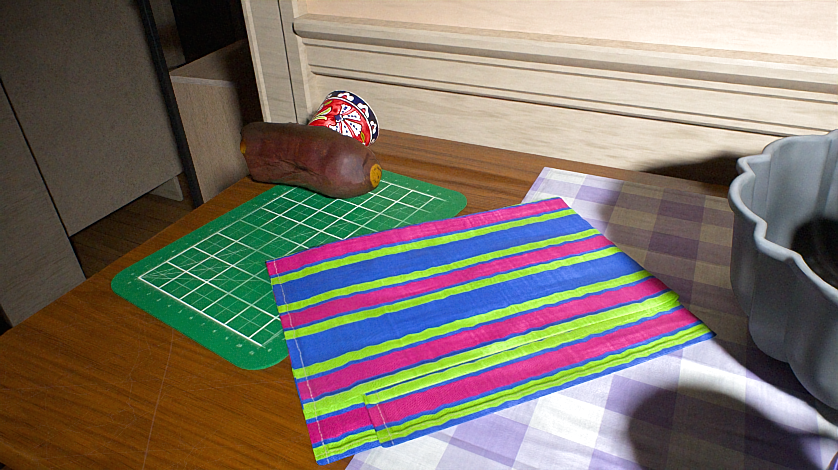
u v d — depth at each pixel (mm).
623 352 372
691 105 543
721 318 400
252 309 420
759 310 333
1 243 1499
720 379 354
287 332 394
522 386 351
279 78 742
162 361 381
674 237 484
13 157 1480
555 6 564
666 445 316
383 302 418
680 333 385
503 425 330
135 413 346
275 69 737
